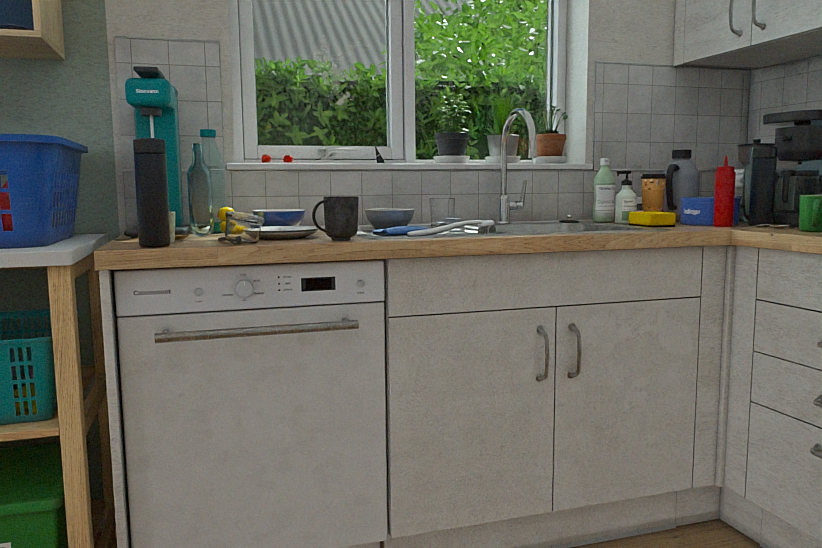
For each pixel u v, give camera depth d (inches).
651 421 74.31
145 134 71.98
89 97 74.78
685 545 76.31
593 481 72.98
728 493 80.45
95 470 79.56
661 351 73.62
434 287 64.92
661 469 75.49
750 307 72.56
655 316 72.85
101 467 79.72
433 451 66.92
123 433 60.06
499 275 66.80
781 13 77.91
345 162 89.63
